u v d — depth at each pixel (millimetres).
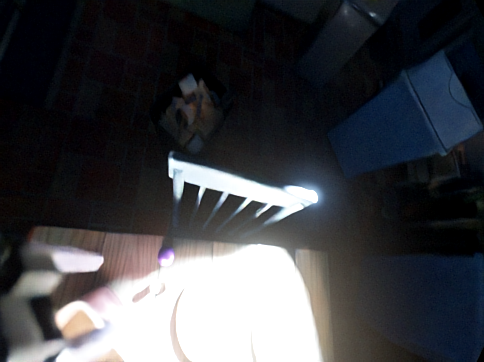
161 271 497
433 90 1117
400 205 1932
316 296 621
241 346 519
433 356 1172
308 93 1889
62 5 1309
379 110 1377
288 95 1799
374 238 1766
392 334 1314
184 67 1511
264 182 454
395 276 1364
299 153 1696
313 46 1631
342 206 1723
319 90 1949
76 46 1287
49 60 1212
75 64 1261
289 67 1882
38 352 165
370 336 1530
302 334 567
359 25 1410
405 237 1845
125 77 1346
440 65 1073
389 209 1904
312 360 573
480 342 891
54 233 446
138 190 1219
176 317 476
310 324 594
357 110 1510
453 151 1698
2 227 988
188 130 926
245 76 1685
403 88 1224
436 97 1114
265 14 1932
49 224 1046
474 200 1457
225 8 1544
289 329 558
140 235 499
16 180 1044
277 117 1701
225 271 547
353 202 1775
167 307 484
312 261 643
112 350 430
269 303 556
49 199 1069
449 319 1044
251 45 1784
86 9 1361
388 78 2382
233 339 506
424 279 1214
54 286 427
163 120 898
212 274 523
